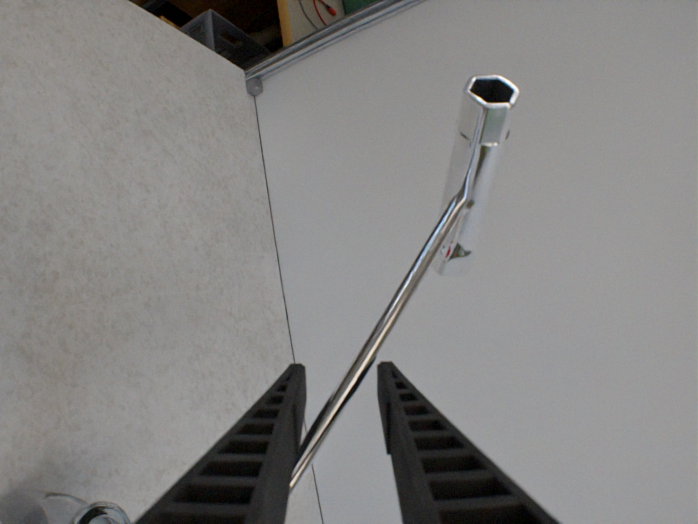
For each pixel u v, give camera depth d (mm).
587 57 486
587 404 461
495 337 513
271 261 641
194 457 445
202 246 532
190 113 565
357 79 622
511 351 503
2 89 351
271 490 84
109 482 360
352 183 612
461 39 558
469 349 525
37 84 383
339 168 623
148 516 71
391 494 551
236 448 101
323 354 610
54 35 407
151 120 504
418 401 122
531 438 484
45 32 398
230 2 1543
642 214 451
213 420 480
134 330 424
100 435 366
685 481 407
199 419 464
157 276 464
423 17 584
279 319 624
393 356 566
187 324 484
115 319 409
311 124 650
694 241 425
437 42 573
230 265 566
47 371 340
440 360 539
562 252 487
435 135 565
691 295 423
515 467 489
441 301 545
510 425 496
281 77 683
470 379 521
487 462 88
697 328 418
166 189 503
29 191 360
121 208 444
